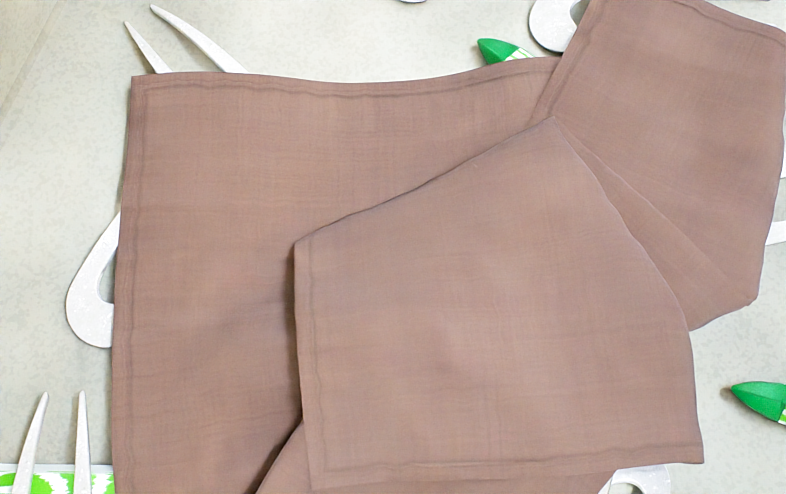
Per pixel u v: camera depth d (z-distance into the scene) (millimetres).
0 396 472
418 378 434
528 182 465
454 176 476
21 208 496
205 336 462
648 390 441
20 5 491
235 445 454
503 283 455
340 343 437
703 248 470
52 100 511
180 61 516
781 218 489
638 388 442
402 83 510
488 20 520
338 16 522
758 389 454
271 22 521
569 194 460
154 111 493
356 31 519
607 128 484
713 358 472
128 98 511
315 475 443
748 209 470
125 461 445
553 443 438
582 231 456
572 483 434
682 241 462
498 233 463
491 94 498
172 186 482
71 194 497
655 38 500
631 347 447
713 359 472
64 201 497
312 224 489
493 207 467
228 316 467
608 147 482
